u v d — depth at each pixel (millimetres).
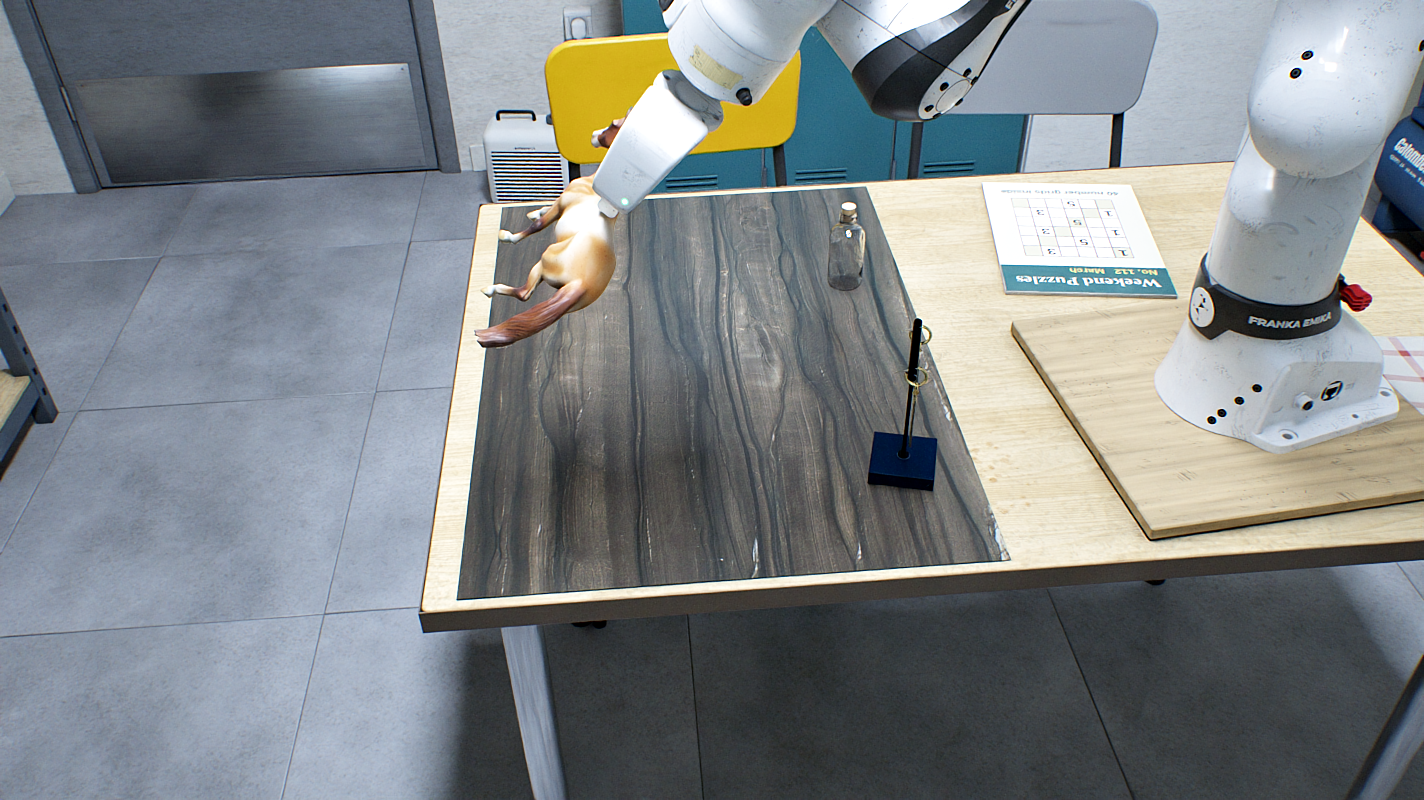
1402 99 882
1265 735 1732
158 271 2824
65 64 2940
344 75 3009
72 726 1794
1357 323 1116
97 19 2878
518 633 1088
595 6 2948
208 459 2277
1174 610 1923
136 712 1812
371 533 2106
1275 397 1076
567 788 1268
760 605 1012
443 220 2985
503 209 1521
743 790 1680
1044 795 1663
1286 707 1770
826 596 1012
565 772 1253
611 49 1760
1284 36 897
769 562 1021
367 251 2874
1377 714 1756
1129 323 1265
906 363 1241
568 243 953
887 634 1898
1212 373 1103
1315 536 1032
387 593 1992
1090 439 1121
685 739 1750
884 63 860
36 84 2949
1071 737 1737
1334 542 1026
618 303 1344
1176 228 1448
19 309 2707
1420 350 1239
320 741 1762
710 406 1192
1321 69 863
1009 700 1792
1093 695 1795
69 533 2125
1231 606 1927
